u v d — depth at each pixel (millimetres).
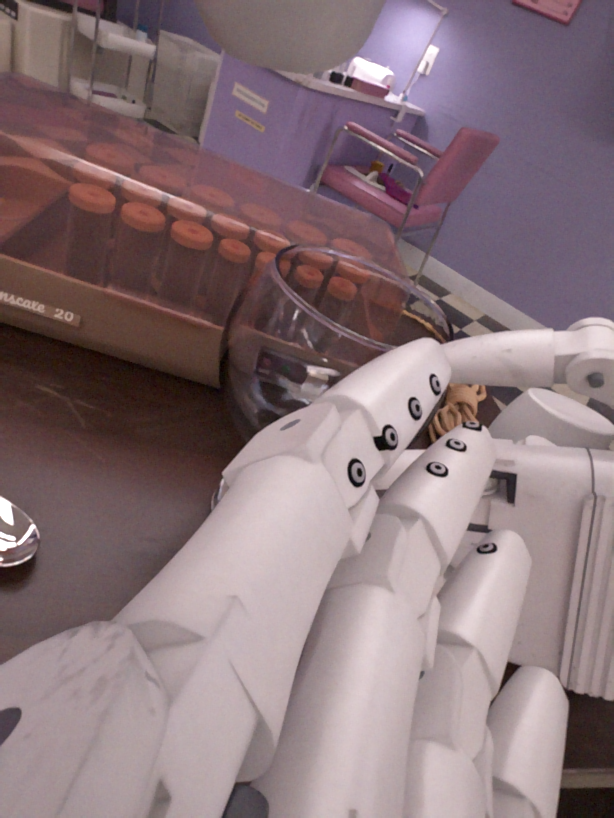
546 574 162
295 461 55
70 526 267
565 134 2615
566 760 269
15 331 362
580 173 2630
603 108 2501
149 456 320
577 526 153
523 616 170
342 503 56
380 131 2742
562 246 2774
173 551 277
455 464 87
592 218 2661
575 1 2429
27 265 317
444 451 90
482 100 2771
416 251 3214
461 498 84
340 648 55
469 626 79
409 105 2825
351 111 2436
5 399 314
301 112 2167
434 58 2832
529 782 76
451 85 2831
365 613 59
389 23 2909
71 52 2992
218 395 389
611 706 305
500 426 268
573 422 252
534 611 168
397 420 73
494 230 2937
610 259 2673
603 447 262
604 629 158
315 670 54
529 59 2603
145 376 376
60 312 341
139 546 272
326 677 52
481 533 172
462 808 59
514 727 83
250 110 2227
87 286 325
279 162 2256
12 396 318
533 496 156
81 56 3182
